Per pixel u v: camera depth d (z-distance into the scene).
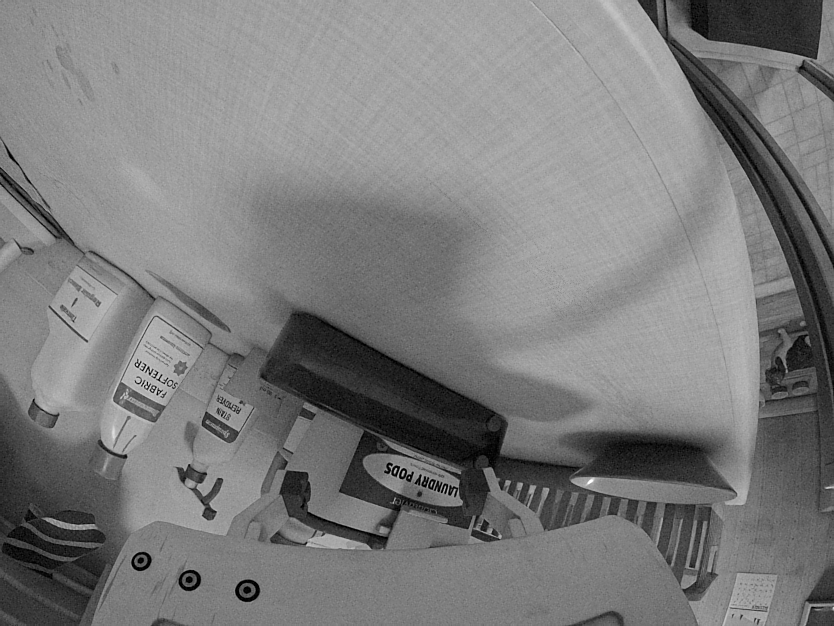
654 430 0.128
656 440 0.139
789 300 0.727
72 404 0.284
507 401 0.168
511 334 0.107
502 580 0.077
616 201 0.051
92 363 0.308
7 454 0.279
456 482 0.282
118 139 0.092
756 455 1.143
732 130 0.223
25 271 0.351
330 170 0.075
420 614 0.068
